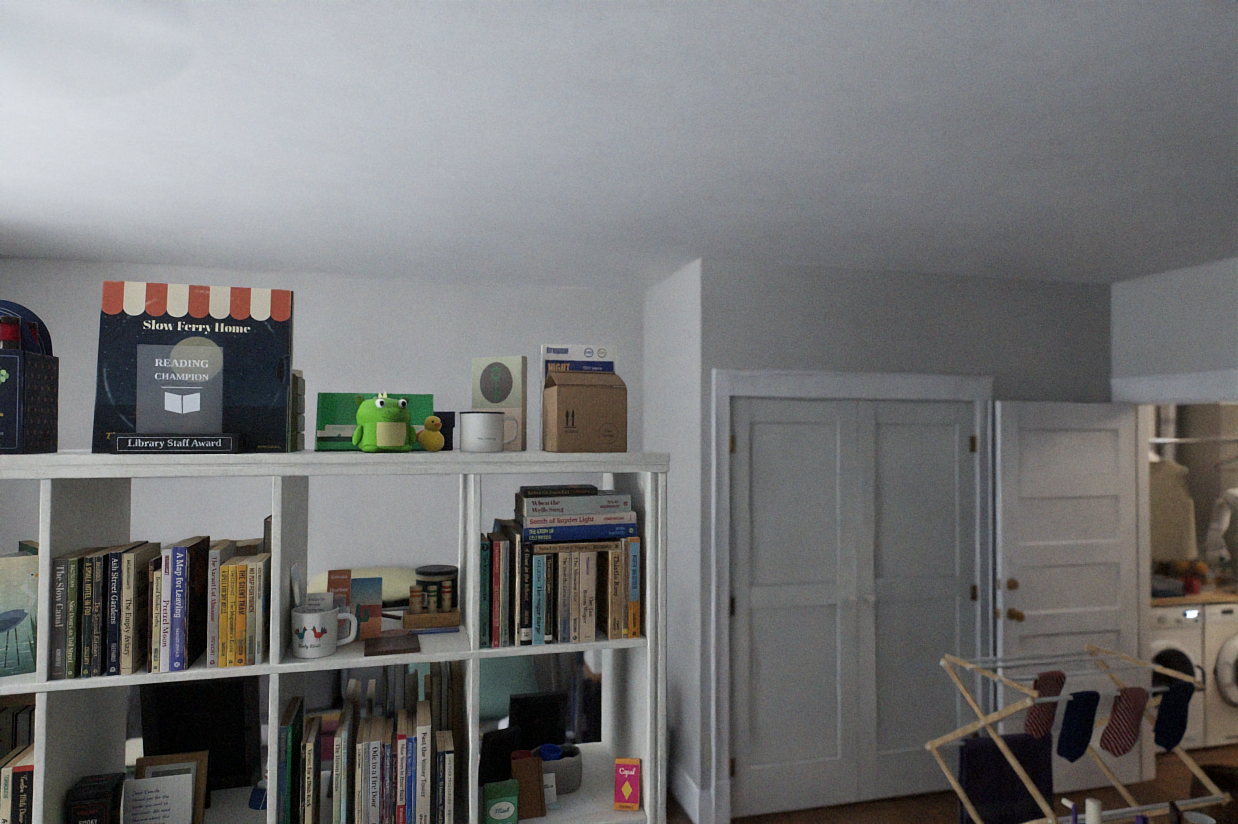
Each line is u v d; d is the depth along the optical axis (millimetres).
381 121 2106
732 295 3751
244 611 1371
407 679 1752
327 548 4140
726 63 1766
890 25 1603
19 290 3795
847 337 3910
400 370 4249
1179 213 2969
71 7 1561
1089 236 3309
